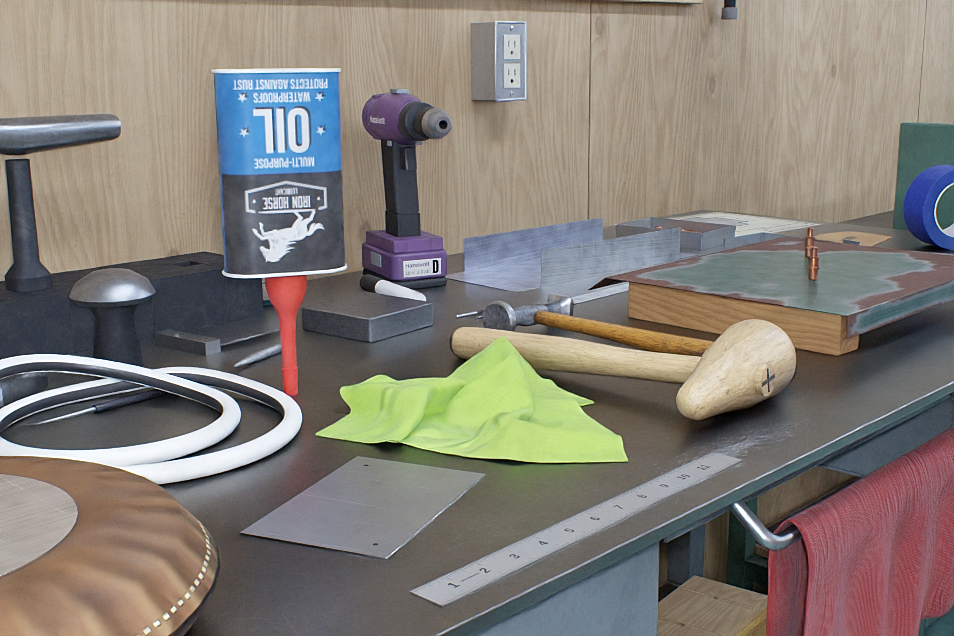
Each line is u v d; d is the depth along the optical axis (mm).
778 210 2362
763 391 935
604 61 1897
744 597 2018
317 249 976
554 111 1827
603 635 813
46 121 1151
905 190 2038
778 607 927
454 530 728
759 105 2253
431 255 1456
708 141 2146
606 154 1936
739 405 936
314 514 752
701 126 2122
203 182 1393
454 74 1662
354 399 955
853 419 939
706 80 2112
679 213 2113
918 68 2724
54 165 1257
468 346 1109
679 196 2105
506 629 734
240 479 817
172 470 804
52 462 676
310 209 967
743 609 1975
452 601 633
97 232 1305
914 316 1295
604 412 962
